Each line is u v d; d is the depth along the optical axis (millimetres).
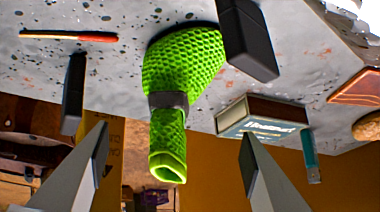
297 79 285
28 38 194
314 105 344
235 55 152
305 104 339
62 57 222
